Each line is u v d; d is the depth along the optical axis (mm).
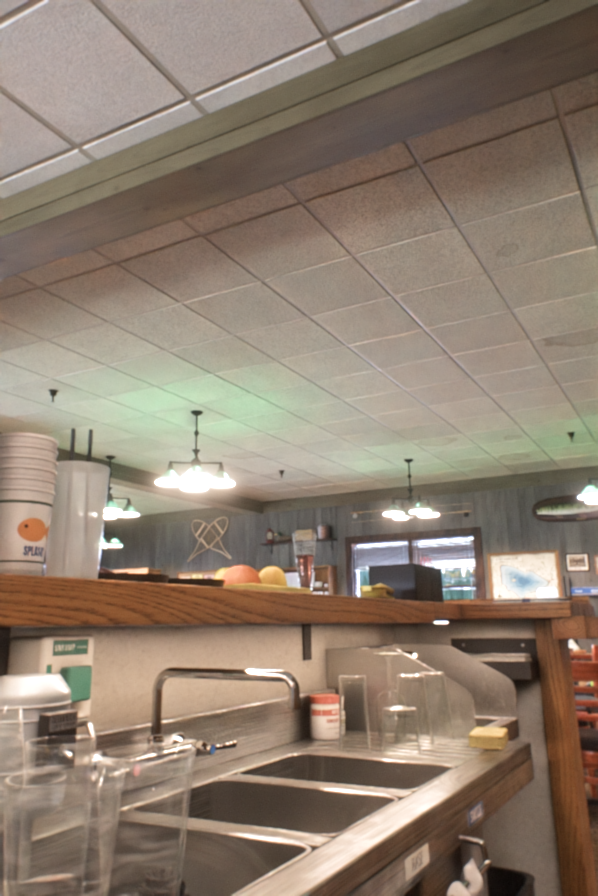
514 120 3068
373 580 2075
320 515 11623
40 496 878
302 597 1367
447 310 4882
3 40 2629
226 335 5238
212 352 5554
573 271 4379
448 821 1124
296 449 8638
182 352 5546
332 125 2763
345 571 11216
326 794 1200
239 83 2833
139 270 4277
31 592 820
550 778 2128
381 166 3349
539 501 10013
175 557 12855
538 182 3496
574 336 5368
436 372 6074
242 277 4377
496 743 1554
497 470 9993
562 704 2150
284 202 3615
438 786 1211
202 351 5531
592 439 8383
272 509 12073
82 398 6616
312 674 1872
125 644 1290
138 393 6499
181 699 1406
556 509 9800
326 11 2517
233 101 2927
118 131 3103
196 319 4959
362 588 1825
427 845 1034
